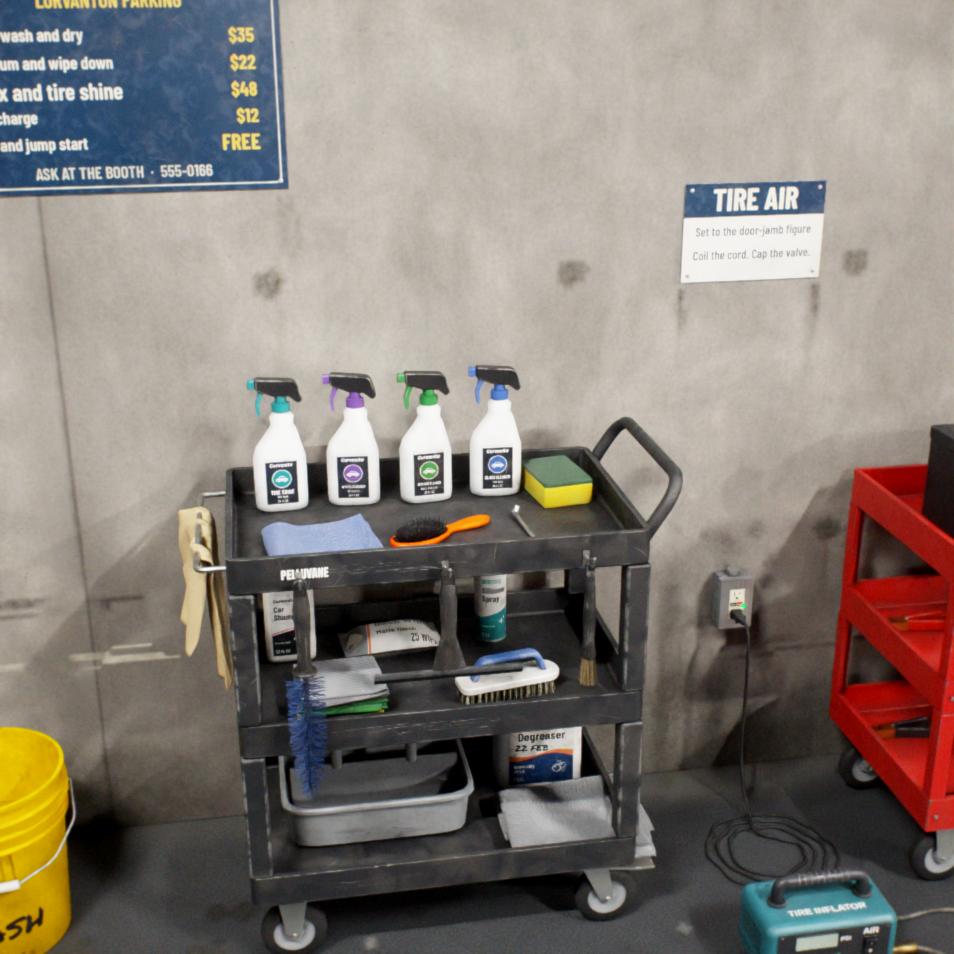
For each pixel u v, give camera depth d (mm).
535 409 2728
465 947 2537
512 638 2685
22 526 2628
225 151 2440
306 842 2531
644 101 2545
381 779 2633
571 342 2690
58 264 2463
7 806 2356
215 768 2894
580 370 2715
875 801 2986
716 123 2584
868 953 2425
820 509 2927
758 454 2853
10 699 2753
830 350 2796
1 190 2397
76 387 2549
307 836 2523
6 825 2364
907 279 2769
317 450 2678
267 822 2336
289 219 2507
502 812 2581
